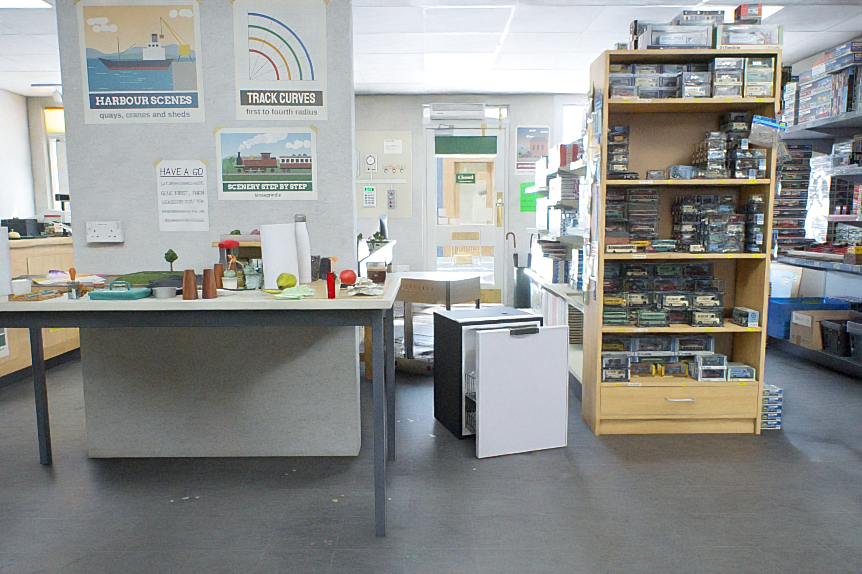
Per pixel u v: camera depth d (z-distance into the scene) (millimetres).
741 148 2904
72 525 2180
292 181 2654
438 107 6990
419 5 4099
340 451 2796
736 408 3033
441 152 7172
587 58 5509
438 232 7337
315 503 2337
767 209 2933
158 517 2235
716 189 3180
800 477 2545
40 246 4275
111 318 2008
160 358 2742
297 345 2738
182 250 2687
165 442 2786
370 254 3620
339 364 2749
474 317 3049
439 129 7157
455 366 2974
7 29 4574
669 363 3147
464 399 2959
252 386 2759
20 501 2367
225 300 1967
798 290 5390
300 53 2594
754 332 3057
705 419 3059
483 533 2110
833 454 2787
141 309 1955
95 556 1980
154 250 2687
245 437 2786
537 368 2799
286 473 2612
